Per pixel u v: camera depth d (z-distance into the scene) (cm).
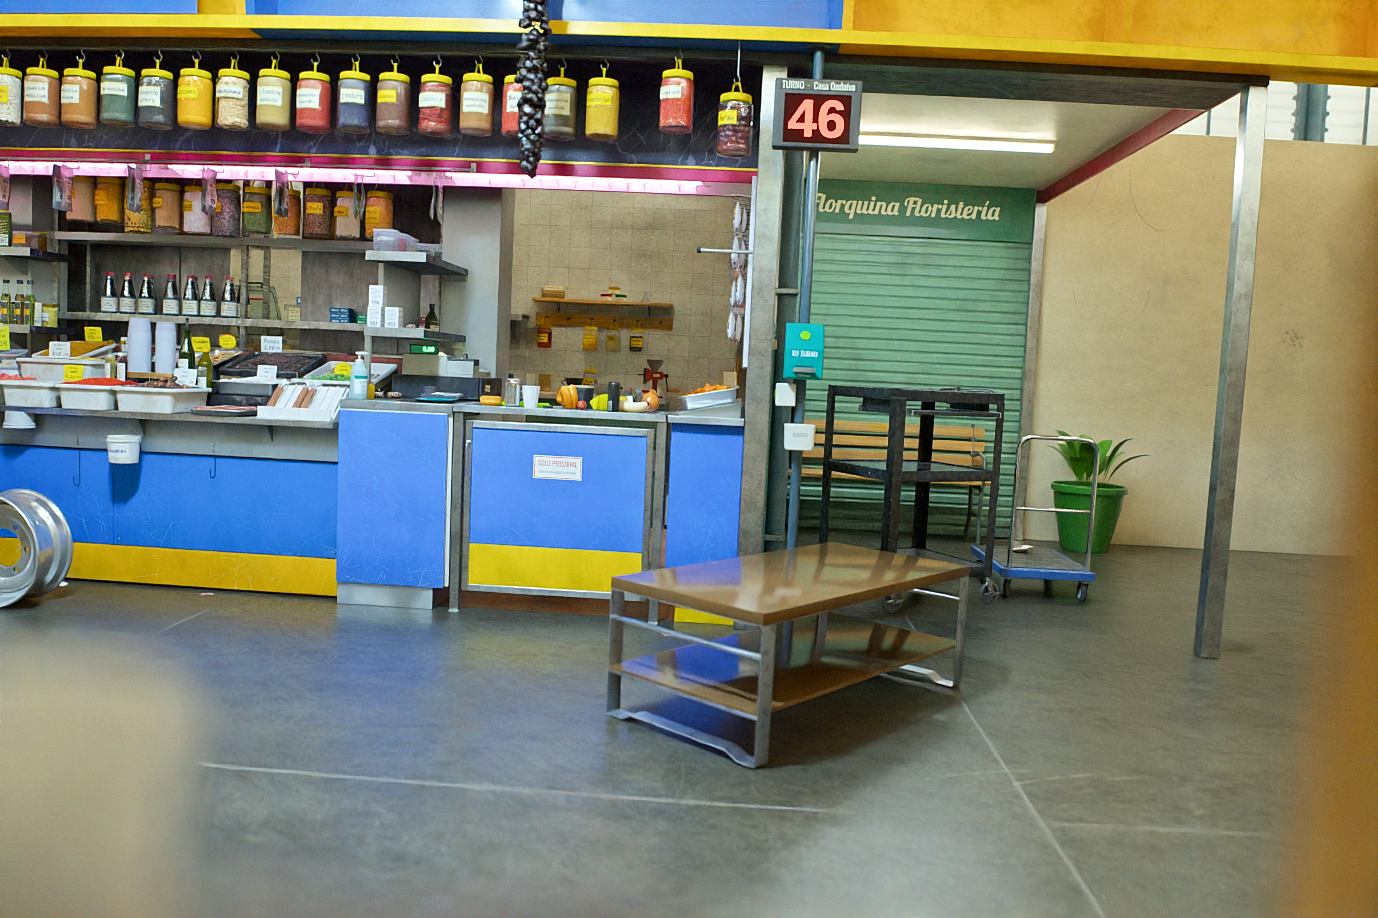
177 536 457.2
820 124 396.5
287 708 311.4
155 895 19.8
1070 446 697.3
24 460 458.0
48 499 420.1
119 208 516.9
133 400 440.0
